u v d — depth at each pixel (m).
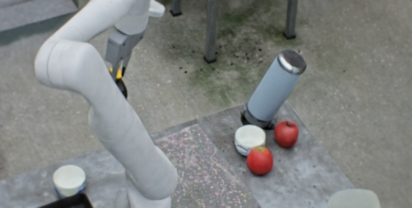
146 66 4.215
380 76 4.212
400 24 4.467
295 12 4.286
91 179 2.609
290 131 2.670
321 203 2.572
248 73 4.202
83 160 2.656
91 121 1.997
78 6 4.459
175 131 2.744
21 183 2.592
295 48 4.327
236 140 2.663
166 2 4.533
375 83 4.179
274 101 2.663
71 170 2.586
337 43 4.360
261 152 2.602
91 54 1.865
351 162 3.849
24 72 4.165
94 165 2.645
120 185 2.596
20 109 4.006
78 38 1.949
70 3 4.510
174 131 2.744
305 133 2.754
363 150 3.897
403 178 3.797
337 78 4.195
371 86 4.165
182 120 3.987
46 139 3.890
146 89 4.112
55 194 2.568
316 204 2.569
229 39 4.358
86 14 1.956
